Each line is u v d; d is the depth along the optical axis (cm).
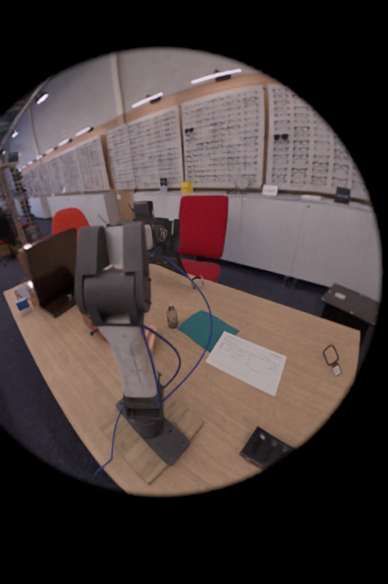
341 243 150.2
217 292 89.2
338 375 46.4
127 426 43.3
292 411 41.7
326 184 161.6
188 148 232.4
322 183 155.6
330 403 40.2
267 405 44.4
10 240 341.2
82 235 25.8
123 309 24.6
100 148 346.1
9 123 641.1
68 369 60.2
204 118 202.6
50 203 594.2
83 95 334.6
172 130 235.6
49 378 57.4
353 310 124.5
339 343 55.8
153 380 36.0
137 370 31.4
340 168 139.2
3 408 112.7
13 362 150.2
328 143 135.2
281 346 59.4
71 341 71.2
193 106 201.1
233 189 228.5
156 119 243.4
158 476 33.9
